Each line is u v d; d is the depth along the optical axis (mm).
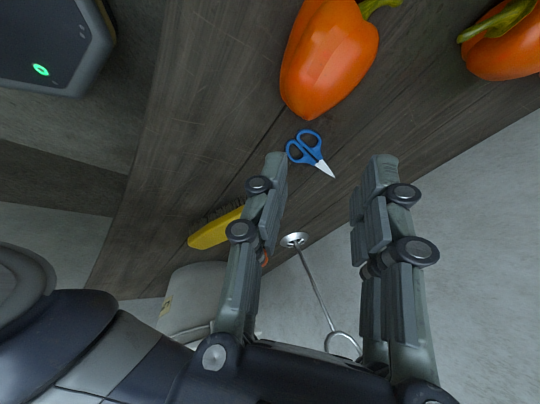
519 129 404
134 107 888
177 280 552
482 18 245
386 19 228
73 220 841
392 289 82
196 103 240
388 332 77
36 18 532
